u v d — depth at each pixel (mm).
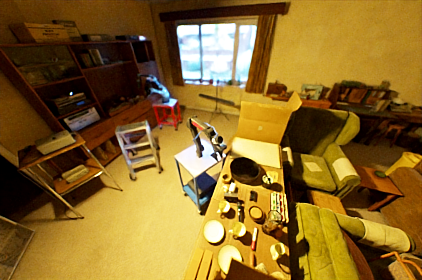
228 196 1014
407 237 909
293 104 1484
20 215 1680
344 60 2424
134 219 1644
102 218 1653
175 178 2134
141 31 2896
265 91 3221
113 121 2259
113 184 2053
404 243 898
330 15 2165
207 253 785
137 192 1942
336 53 2407
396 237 917
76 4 1838
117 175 2191
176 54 3211
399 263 767
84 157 2063
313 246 755
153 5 2931
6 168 2339
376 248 996
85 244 1434
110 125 2223
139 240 1466
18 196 1896
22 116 1597
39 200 1846
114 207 1765
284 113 1371
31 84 1498
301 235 845
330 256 713
